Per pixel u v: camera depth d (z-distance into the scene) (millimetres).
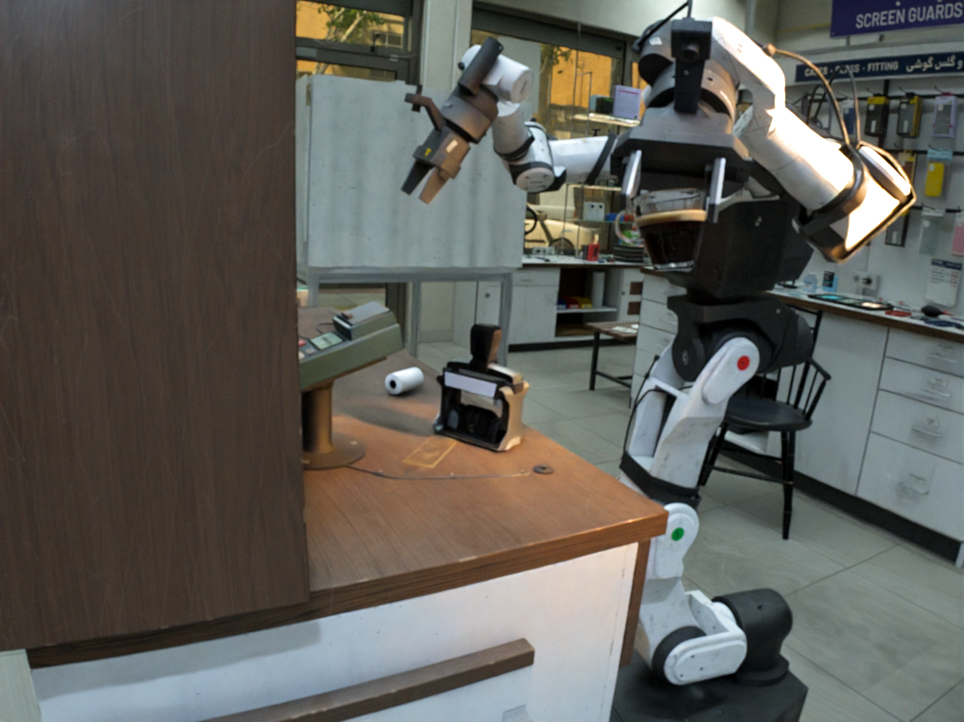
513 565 643
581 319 6260
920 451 2446
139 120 428
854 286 3118
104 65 413
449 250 2848
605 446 3462
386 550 619
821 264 3459
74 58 404
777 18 6690
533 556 653
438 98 2668
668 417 1349
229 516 478
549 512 718
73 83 405
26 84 391
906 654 1818
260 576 492
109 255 427
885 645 1866
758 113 695
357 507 700
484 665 614
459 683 604
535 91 5629
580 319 6255
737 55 664
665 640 1386
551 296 5413
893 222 3009
